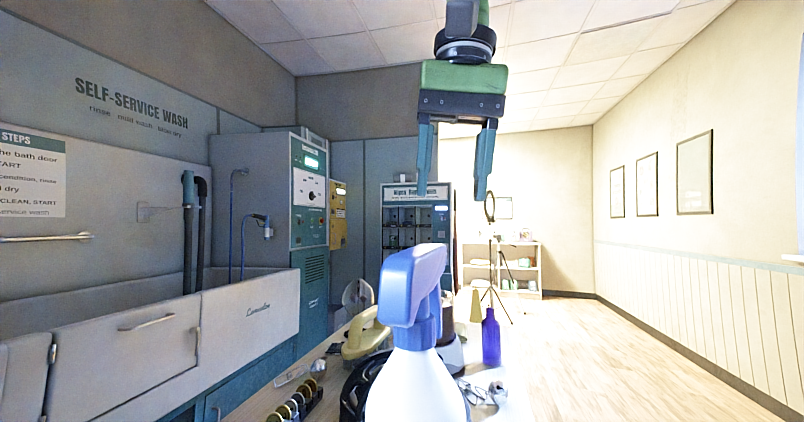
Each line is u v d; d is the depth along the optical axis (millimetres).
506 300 5460
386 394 208
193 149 2510
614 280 4938
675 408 2524
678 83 3516
